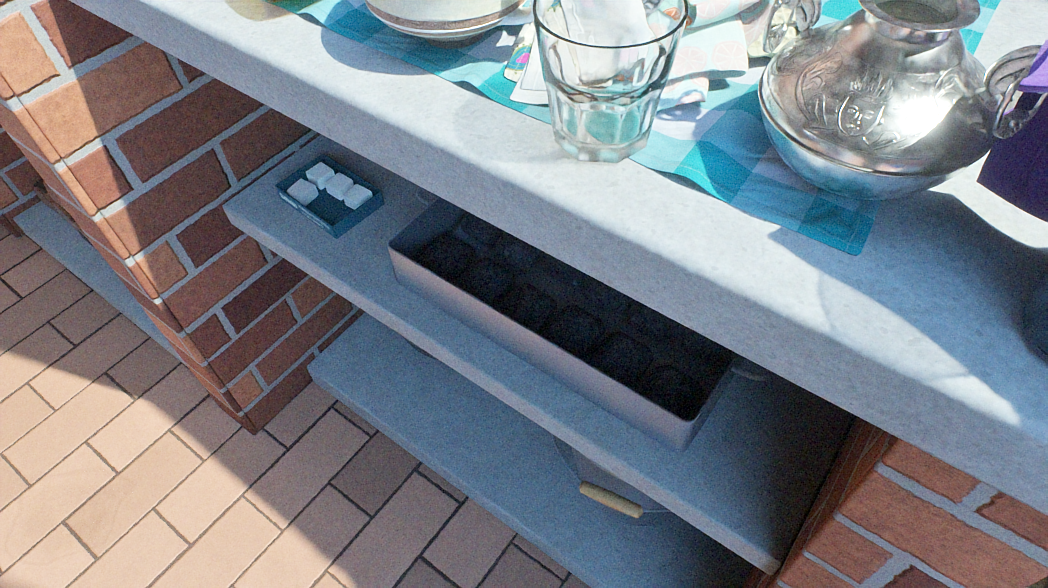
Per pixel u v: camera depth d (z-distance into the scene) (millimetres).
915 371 333
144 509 1233
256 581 1147
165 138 886
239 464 1282
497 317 776
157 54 828
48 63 737
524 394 785
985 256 374
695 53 460
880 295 360
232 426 1333
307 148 1077
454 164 459
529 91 479
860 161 349
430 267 877
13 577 1166
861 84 347
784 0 381
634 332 829
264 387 1272
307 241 951
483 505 1197
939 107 340
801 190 410
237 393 1219
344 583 1139
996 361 332
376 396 1294
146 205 907
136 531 1208
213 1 580
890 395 350
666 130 450
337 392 1319
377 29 542
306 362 1342
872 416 369
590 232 416
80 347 1466
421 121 468
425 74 502
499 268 854
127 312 1447
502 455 1209
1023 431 314
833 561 552
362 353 1357
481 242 932
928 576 485
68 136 787
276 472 1269
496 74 490
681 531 1113
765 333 378
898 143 340
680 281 394
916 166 343
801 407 761
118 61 795
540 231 448
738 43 463
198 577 1154
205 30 559
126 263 923
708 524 696
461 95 484
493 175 441
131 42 797
